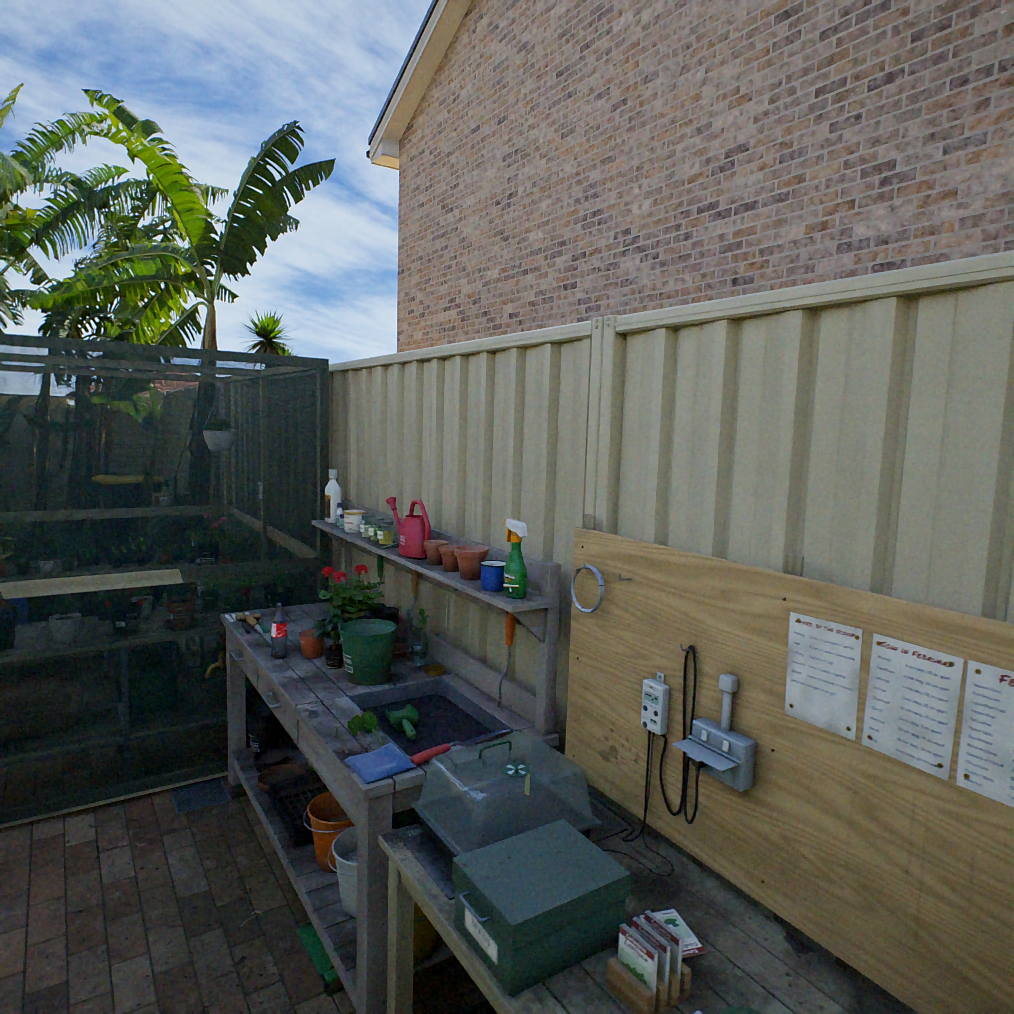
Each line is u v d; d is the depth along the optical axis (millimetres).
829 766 1323
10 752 3048
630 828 1780
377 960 1840
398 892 1688
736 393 1592
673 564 1642
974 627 1104
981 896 1110
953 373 1191
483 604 2366
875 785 1249
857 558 1331
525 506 2305
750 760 1455
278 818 2717
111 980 2214
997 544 1149
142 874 2722
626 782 1808
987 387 1136
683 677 1614
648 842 1721
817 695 1338
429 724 2257
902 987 1221
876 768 1246
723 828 1544
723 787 1540
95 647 3060
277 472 4811
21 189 8264
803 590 1356
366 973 1827
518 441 2324
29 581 2898
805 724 1363
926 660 1166
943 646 1144
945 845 1153
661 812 1705
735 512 1592
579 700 1961
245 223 6287
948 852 1149
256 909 2550
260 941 2395
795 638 1373
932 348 1222
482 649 2569
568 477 2095
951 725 1137
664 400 1750
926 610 1164
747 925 1444
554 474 2180
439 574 2297
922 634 1171
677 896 1527
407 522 2557
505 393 2370
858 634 1264
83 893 2605
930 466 1230
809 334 1423
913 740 1189
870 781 1257
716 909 1489
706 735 1514
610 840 1725
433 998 2180
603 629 1863
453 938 1394
